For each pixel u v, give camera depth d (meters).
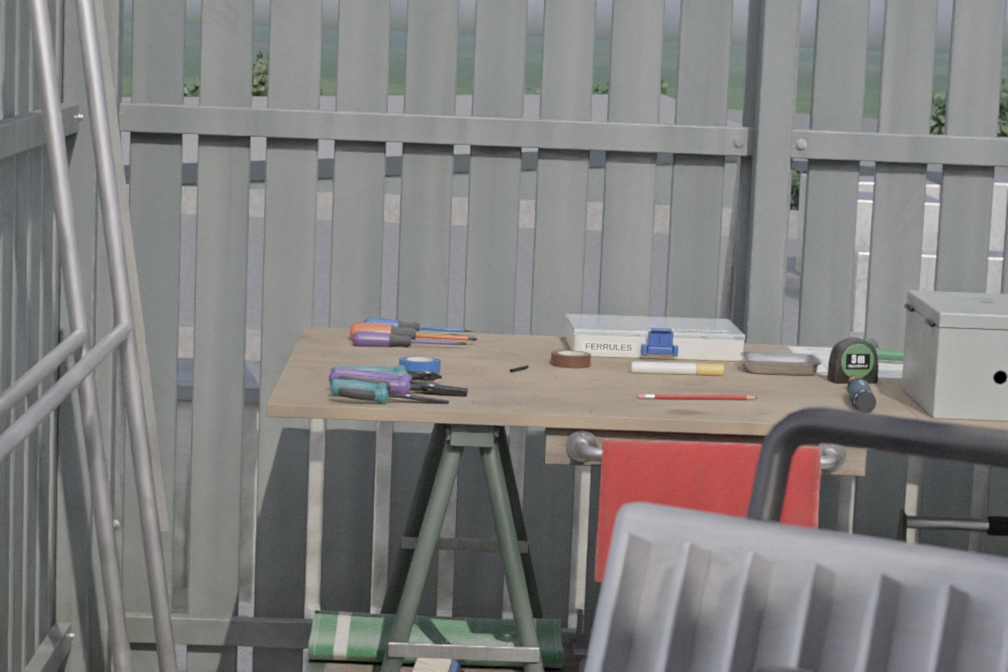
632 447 3.187
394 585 3.968
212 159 4.213
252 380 5.284
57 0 4.045
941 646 0.828
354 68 4.193
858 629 0.864
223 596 4.324
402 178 4.222
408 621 3.309
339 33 4.185
